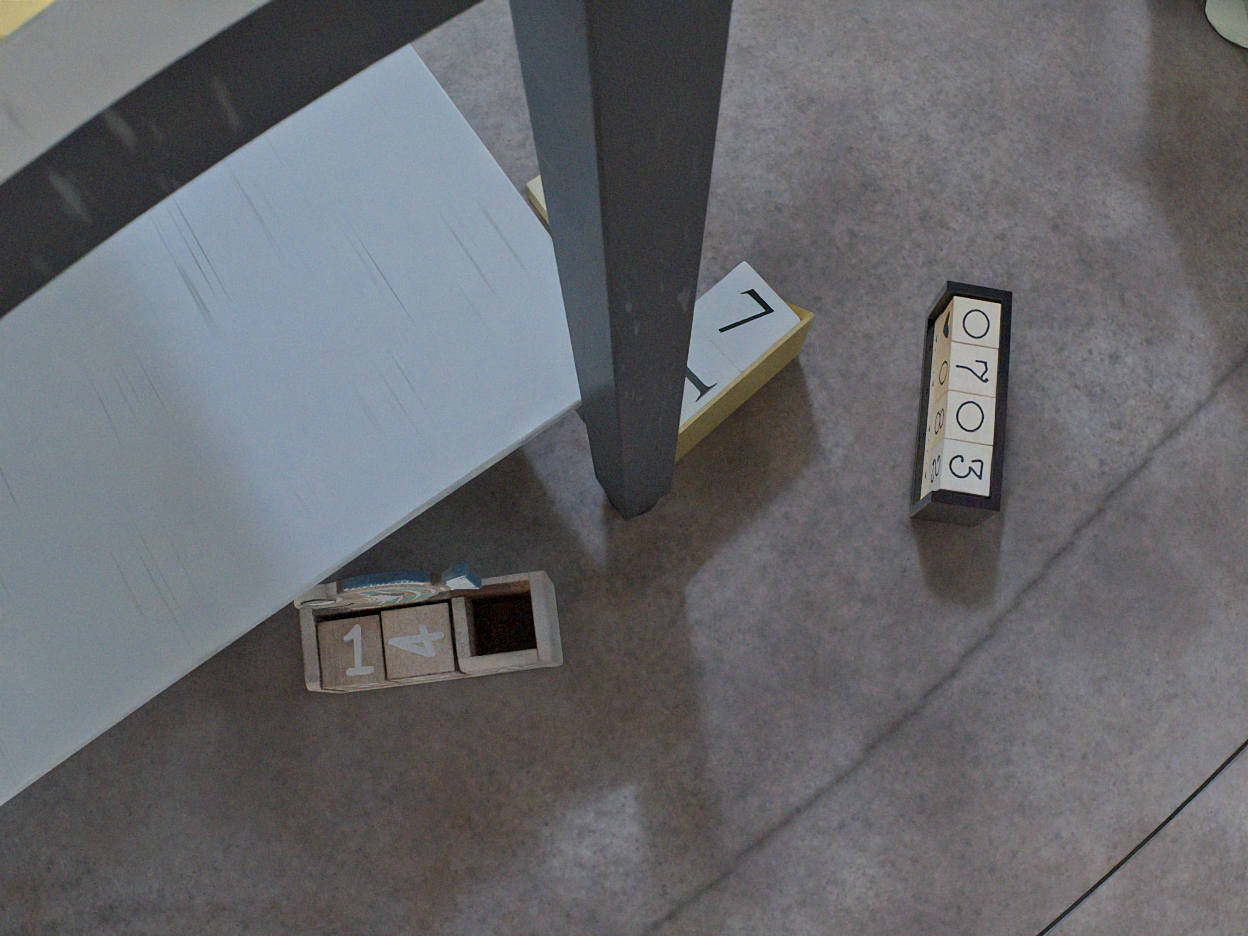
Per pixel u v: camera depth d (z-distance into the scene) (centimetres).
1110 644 86.9
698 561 88.8
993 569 88.3
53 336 68.8
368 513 66.0
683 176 35.1
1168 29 99.6
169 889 83.5
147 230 70.3
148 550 65.7
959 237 94.5
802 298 93.4
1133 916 82.1
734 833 84.2
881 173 95.9
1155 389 91.5
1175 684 86.0
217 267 69.6
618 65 26.5
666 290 44.1
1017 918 82.3
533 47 29.3
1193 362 92.0
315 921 83.0
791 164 96.1
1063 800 84.3
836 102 97.5
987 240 94.5
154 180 19.5
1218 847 83.0
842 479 90.1
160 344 68.5
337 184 70.7
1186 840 83.3
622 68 26.7
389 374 67.8
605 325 44.9
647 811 84.7
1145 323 92.8
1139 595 87.7
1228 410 91.0
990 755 85.2
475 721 86.3
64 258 19.6
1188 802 84.3
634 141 30.7
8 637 64.6
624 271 39.4
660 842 84.2
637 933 82.7
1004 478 89.9
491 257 69.4
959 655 86.9
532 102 33.2
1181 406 91.1
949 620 87.5
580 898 83.3
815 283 93.7
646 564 88.8
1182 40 99.3
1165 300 93.2
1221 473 89.8
